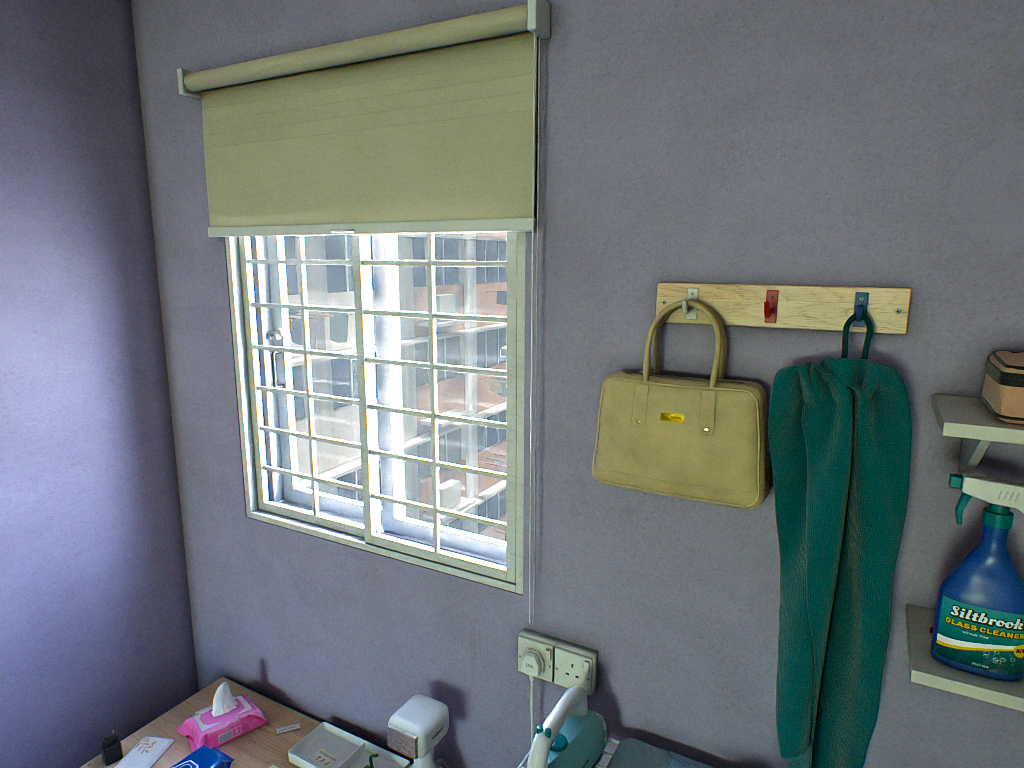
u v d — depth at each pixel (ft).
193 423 6.278
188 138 5.653
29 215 5.199
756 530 3.824
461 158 4.309
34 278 5.272
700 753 4.236
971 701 3.424
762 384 3.674
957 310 3.176
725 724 4.118
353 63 4.633
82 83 5.447
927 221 3.176
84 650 5.900
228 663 6.649
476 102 4.194
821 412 3.245
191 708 6.178
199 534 6.528
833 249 3.392
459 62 4.220
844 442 3.167
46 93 5.223
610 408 3.787
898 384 3.015
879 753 3.693
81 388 5.666
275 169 5.136
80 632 5.854
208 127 5.439
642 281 3.912
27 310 5.250
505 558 5.090
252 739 5.784
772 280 3.560
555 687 4.711
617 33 3.746
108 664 6.107
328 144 4.836
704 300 3.699
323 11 4.731
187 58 5.497
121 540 6.104
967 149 3.055
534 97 3.882
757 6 3.380
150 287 6.120
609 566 4.336
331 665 5.874
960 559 3.342
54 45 5.241
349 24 4.639
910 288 3.212
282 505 6.020
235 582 6.368
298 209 5.087
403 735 4.690
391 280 5.264
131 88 5.798
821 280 3.443
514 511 4.658
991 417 2.794
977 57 2.983
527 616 4.729
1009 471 3.180
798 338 3.544
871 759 3.719
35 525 5.449
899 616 3.526
